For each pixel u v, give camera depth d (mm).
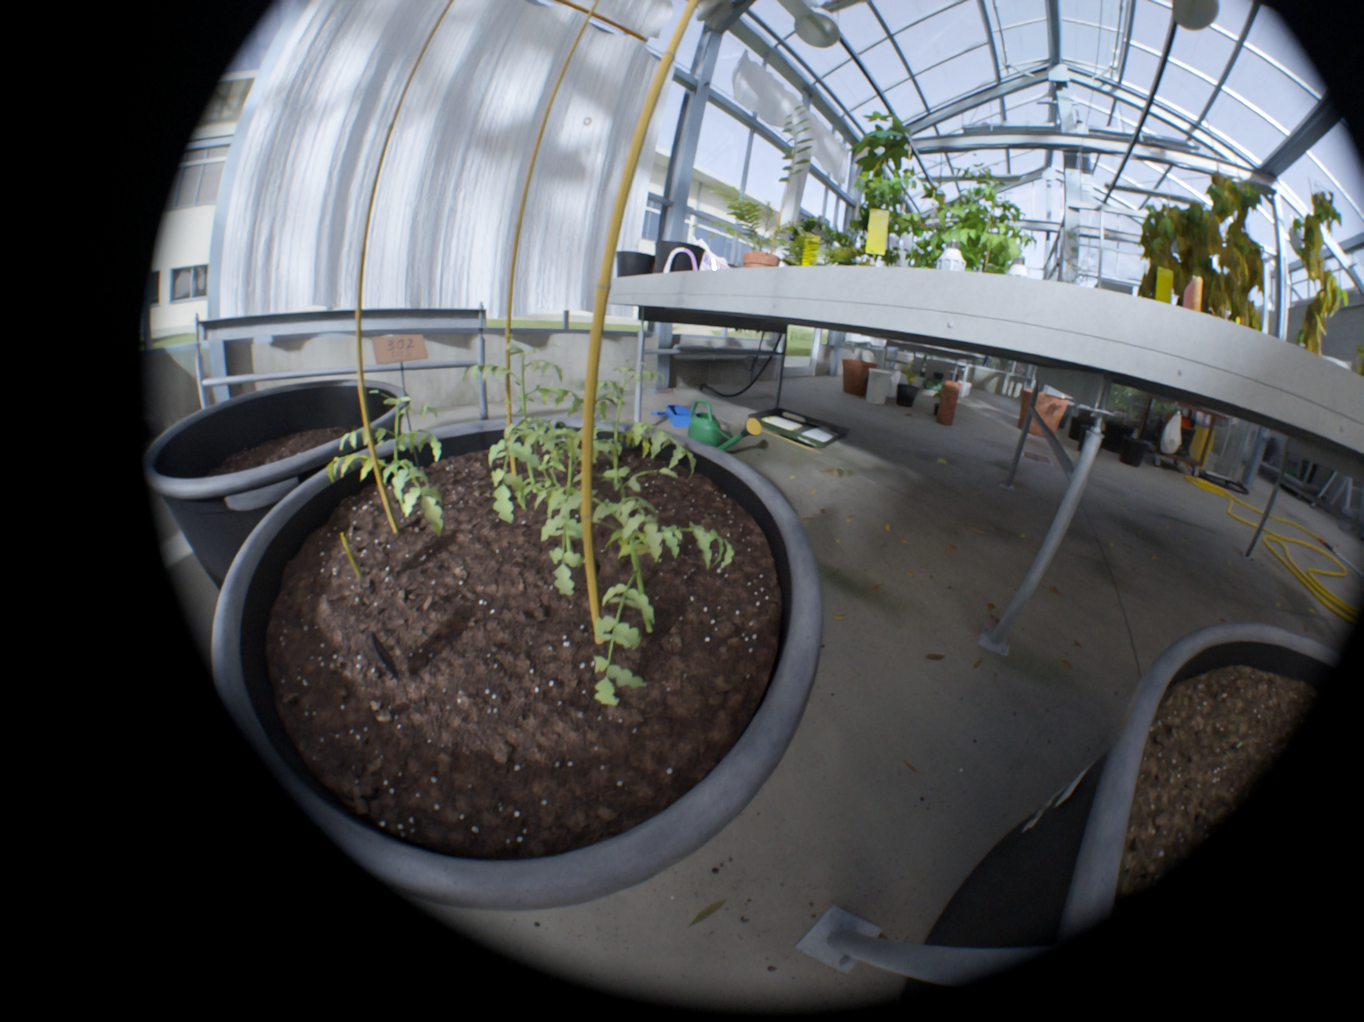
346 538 197
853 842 173
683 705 201
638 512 470
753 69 2246
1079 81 1954
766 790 261
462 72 778
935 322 531
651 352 1496
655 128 1812
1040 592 677
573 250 1646
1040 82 2323
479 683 148
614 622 201
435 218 1026
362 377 215
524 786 88
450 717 108
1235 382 195
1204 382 237
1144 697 101
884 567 825
